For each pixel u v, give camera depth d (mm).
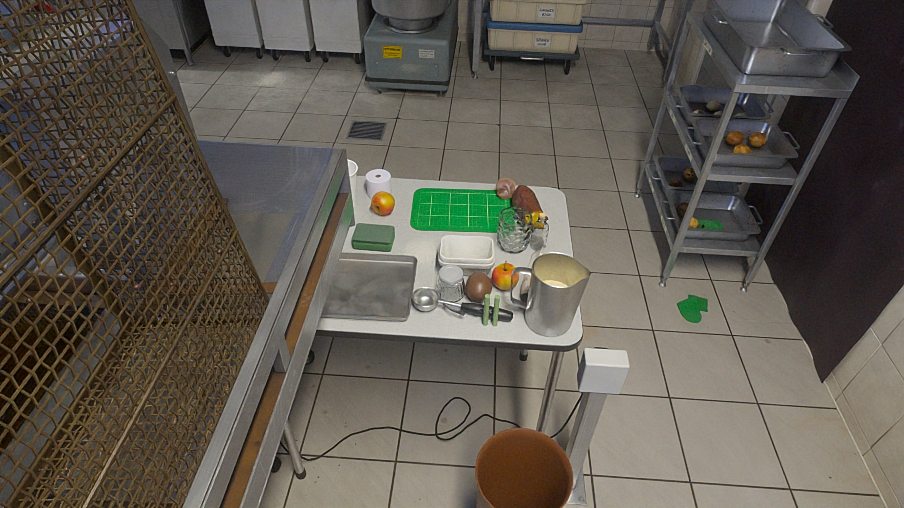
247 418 536
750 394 1968
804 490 1720
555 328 1171
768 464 1777
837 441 1843
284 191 918
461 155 3039
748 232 2207
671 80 2395
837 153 2008
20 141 351
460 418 1864
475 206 1510
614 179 2915
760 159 2001
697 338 2147
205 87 3528
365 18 3793
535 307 1153
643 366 2043
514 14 3546
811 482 1737
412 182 1588
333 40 3685
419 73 3381
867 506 1687
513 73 3807
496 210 1500
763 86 1751
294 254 681
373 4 3259
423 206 1504
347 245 1385
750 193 2632
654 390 1968
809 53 1698
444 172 2916
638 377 2007
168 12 3433
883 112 1792
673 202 2415
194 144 537
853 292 1881
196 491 467
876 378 1762
